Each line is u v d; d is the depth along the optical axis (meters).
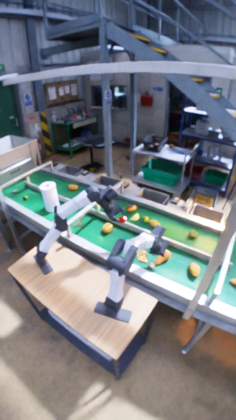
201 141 4.151
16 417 1.009
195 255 1.273
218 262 0.710
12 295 1.909
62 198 1.808
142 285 1.270
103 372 1.338
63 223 1.082
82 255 1.493
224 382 1.187
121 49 3.794
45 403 1.118
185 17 5.654
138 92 4.342
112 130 5.321
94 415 1.067
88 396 1.182
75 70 0.983
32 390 1.189
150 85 4.097
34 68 3.657
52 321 1.566
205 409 1.047
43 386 1.224
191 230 1.422
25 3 2.760
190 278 1.145
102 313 0.991
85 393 1.200
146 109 4.474
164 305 1.825
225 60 1.607
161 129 4.545
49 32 2.454
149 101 4.262
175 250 1.334
